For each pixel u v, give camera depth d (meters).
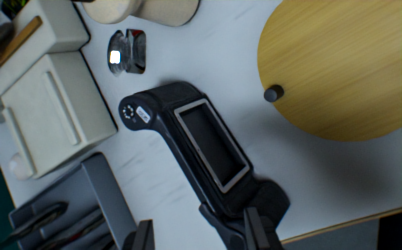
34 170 0.485
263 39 0.342
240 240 0.290
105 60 0.490
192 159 0.326
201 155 0.329
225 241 0.305
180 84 0.402
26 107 0.489
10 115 0.500
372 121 0.299
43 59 0.461
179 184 0.440
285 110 0.337
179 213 0.443
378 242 0.483
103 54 0.491
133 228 0.476
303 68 0.324
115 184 0.491
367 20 0.294
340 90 0.309
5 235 1.128
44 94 0.467
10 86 0.505
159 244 0.464
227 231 0.298
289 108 0.335
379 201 0.322
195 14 0.406
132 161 0.479
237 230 0.298
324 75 0.315
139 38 0.453
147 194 0.469
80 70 0.487
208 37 0.400
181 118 0.360
